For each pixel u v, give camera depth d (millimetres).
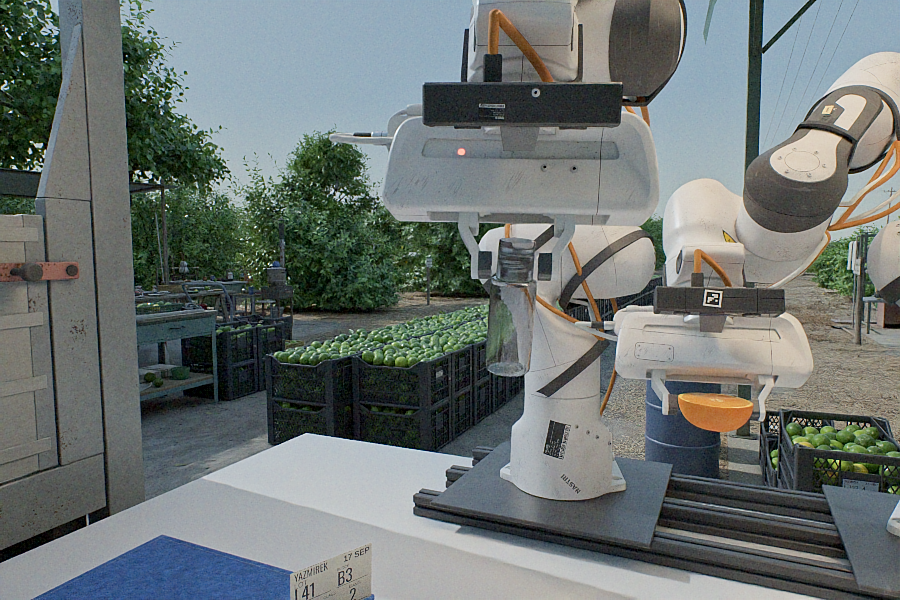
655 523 759
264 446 3863
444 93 374
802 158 642
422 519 858
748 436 3960
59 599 657
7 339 890
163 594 666
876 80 788
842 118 698
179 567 723
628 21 497
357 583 644
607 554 754
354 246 13121
